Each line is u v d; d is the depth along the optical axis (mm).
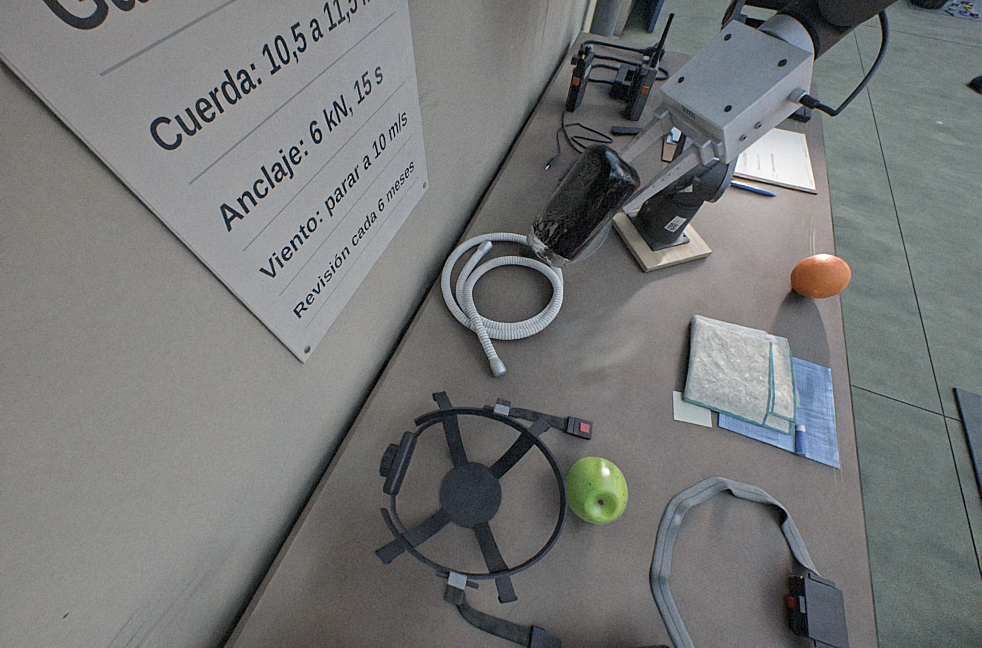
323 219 324
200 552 330
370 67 313
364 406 518
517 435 505
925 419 1432
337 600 409
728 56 357
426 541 440
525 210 719
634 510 464
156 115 180
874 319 1656
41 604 214
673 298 627
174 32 175
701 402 530
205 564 343
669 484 481
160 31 170
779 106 346
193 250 222
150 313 215
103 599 252
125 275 196
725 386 532
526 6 638
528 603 414
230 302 266
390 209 429
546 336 583
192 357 252
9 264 153
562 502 370
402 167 422
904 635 1098
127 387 217
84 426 202
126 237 190
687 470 490
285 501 445
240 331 284
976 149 2320
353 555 431
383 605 409
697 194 569
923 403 1465
